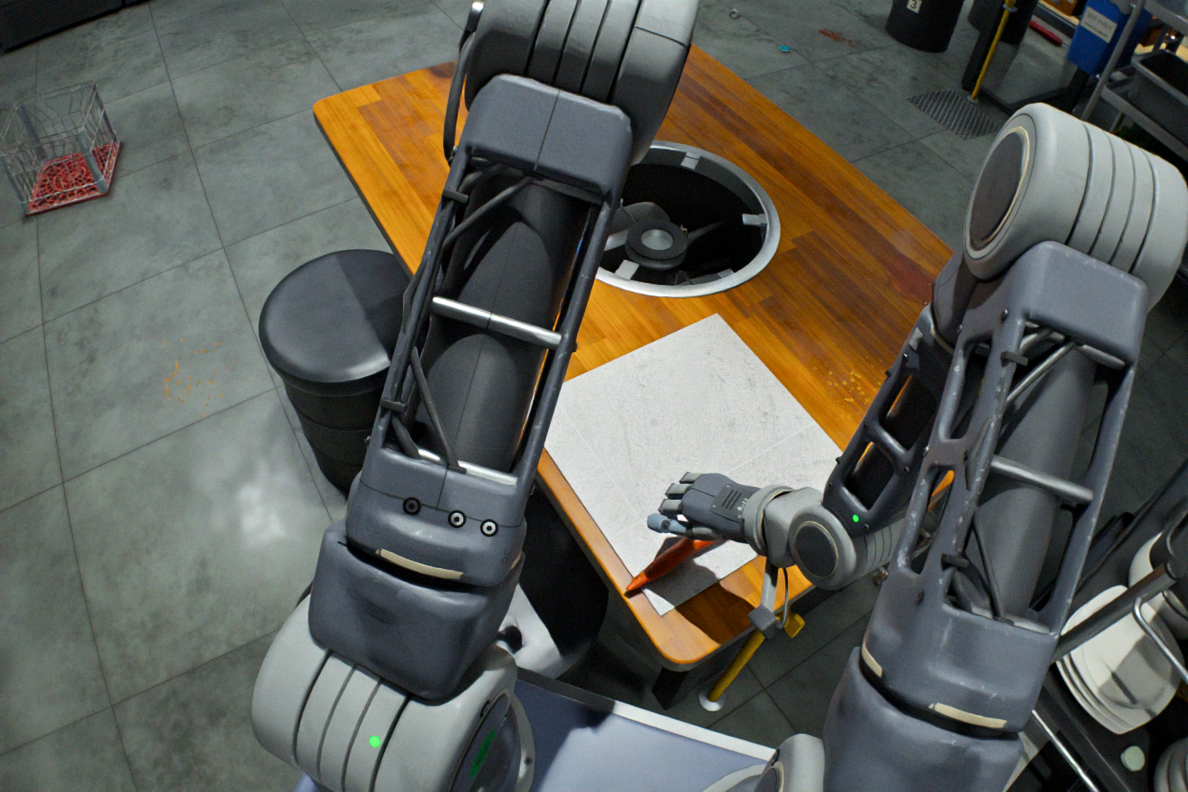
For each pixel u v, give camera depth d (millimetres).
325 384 1311
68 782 1189
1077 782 1067
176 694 1334
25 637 1357
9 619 1376
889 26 3251
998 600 311
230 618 1448
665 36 315
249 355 1876
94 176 2195
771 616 616
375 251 1502
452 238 328
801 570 595
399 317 1388
